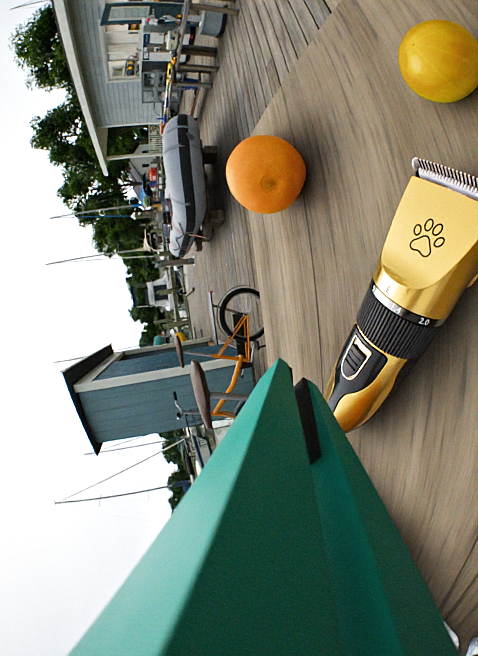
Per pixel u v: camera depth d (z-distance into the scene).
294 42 1.098
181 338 6.464
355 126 0.126
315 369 0.232
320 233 0.191
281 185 0.173
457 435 0.100
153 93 5.217
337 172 0.155
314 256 0.205
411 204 0.084
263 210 0.193
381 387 0.116
